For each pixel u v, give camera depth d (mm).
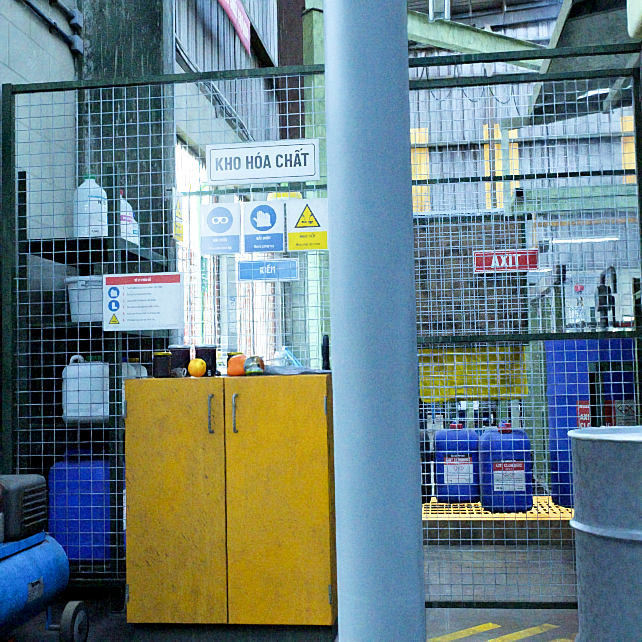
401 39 283
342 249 278
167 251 4258
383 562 268
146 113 4488
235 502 3003
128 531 3043
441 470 5127
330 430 3033
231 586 2987
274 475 2992
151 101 4488
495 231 5537
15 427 3572
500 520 4689
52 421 3898
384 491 269
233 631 3025
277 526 2980
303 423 2990
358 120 277
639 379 4005
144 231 4452
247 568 2984
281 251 3441
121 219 3988
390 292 273
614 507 2088
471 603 3275
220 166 3488
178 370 3100
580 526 2187
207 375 3115
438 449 5147
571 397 4821
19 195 3646
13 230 3608
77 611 2952
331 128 283
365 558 269
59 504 3633
